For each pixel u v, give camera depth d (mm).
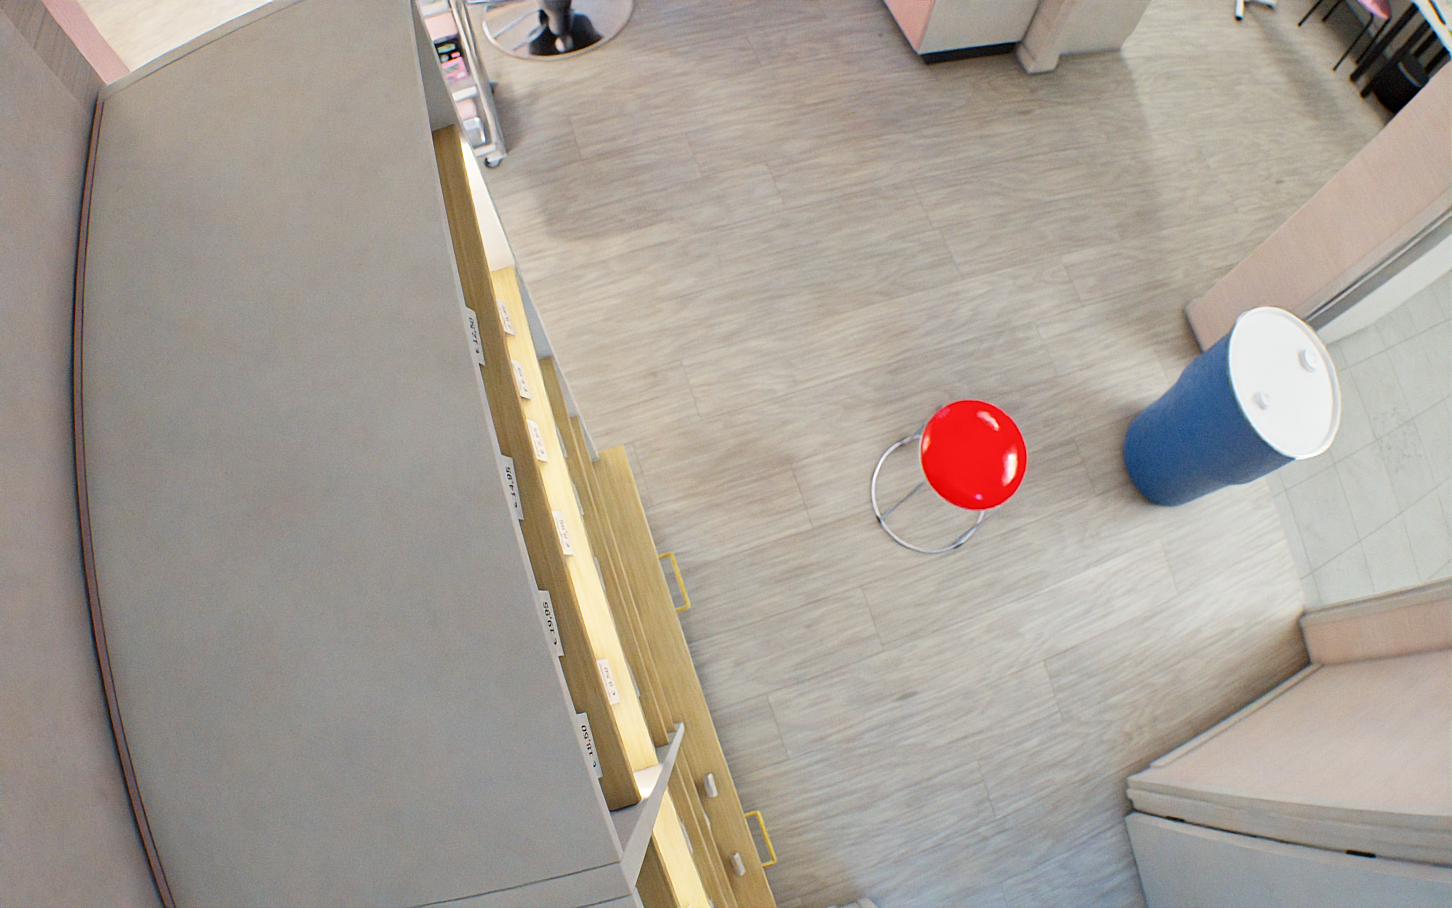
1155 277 2583
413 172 460
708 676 2230
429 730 381
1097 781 2159
